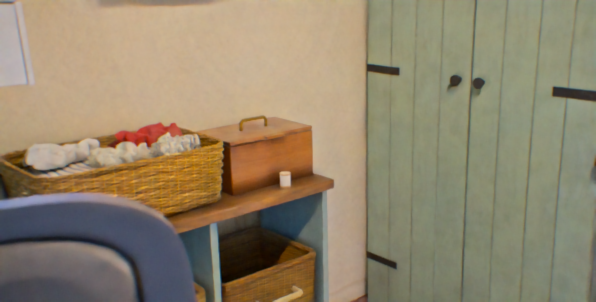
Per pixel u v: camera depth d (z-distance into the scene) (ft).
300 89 8.021
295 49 7.853
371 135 8.750
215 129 6.848
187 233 6.544
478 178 7.656
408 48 8.015
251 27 7.402
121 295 1.822
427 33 7.769
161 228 1.885
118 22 6.442
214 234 6.255
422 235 8.459
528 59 6.913
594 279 7.002
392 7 8.081
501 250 7.630
